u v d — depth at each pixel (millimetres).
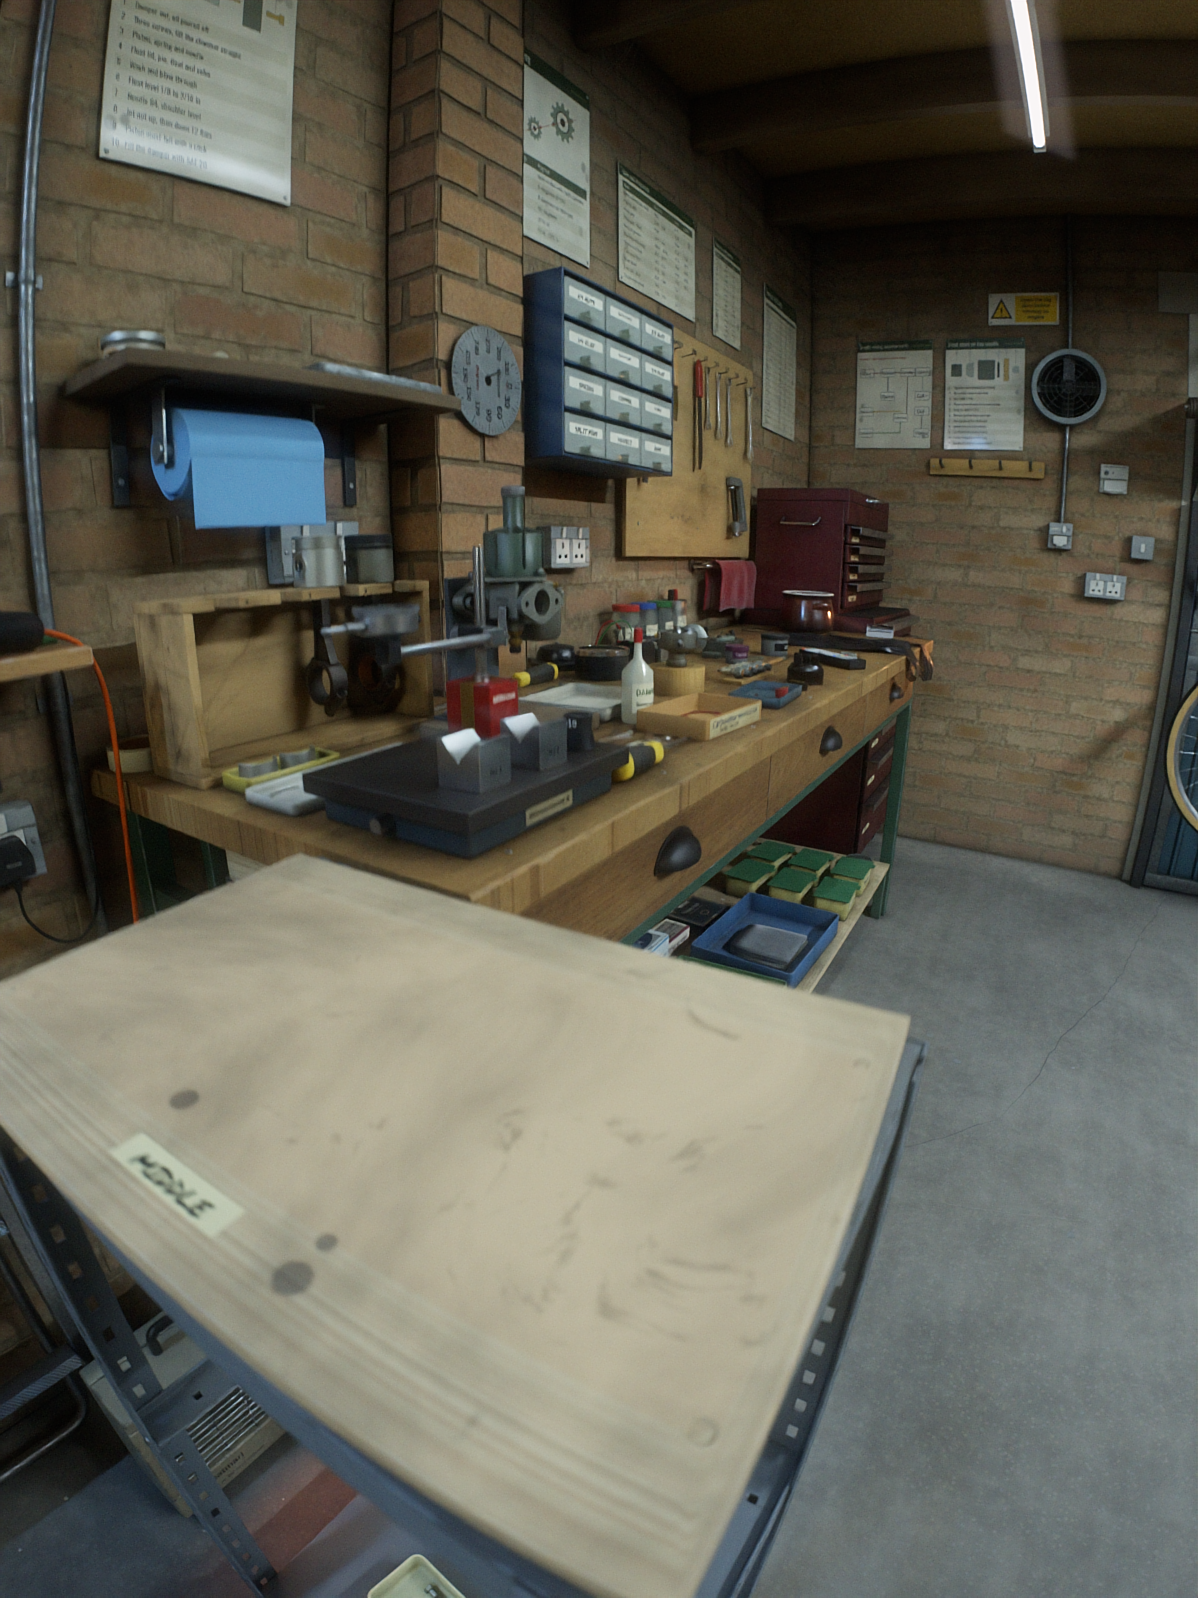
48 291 701
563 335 1250
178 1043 341
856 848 2561
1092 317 2234
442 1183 267
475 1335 207
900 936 2333
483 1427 178
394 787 625
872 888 2234
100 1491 754
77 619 831
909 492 2785
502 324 1202
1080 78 1254
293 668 958
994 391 2499
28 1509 700
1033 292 2317
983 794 2930
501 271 1173
